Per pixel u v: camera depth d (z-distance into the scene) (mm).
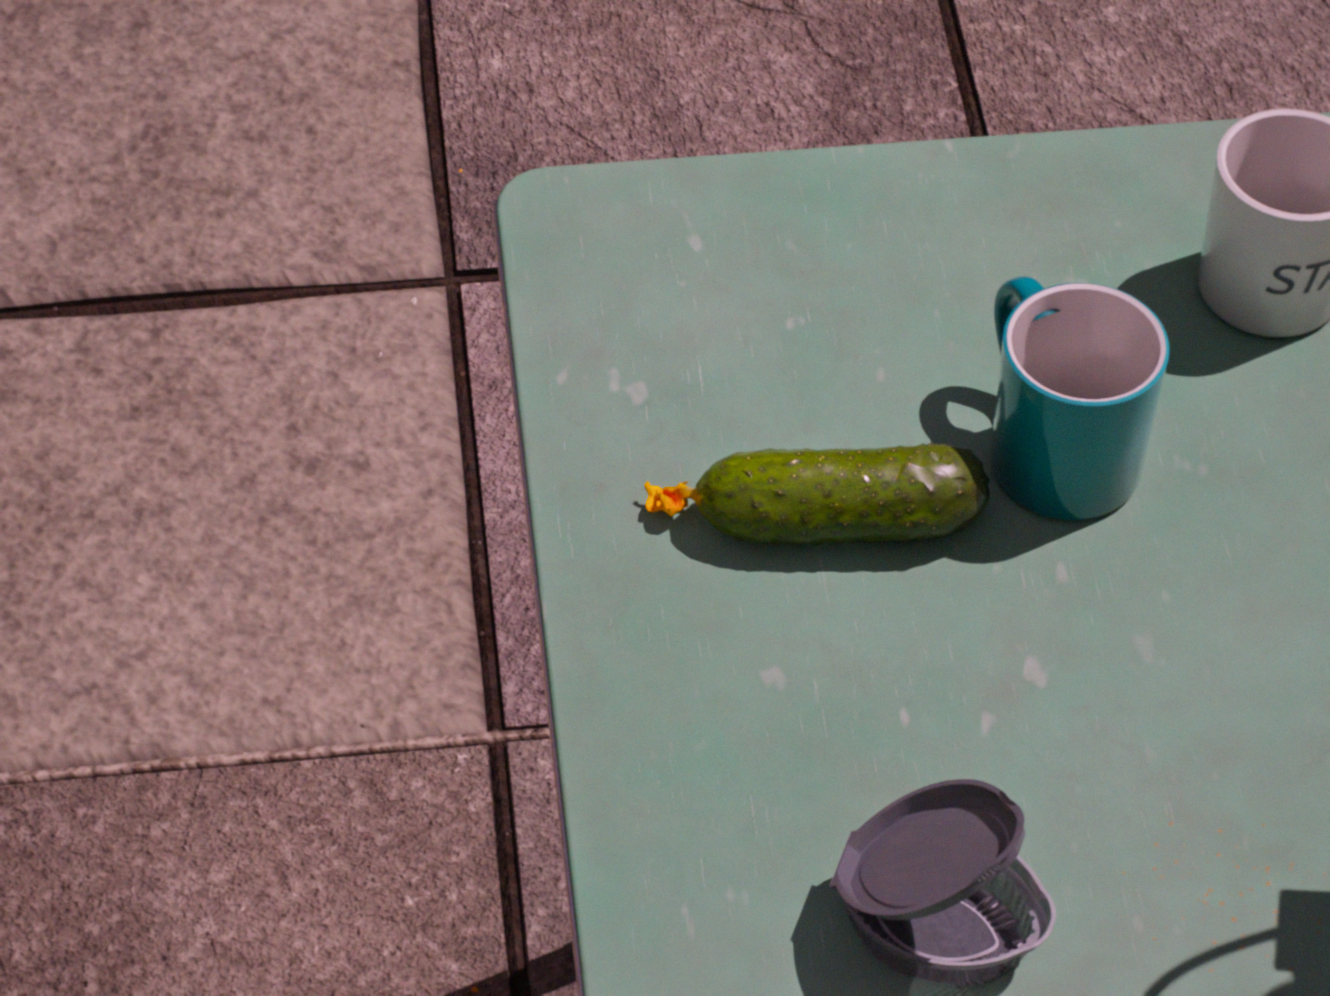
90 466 2577
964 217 1744
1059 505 1598
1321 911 1468
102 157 2800
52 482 2566
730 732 1526
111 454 2586
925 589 1582
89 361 2649
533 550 1601
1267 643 1564
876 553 1596
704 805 1500
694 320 1693
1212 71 2887
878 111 2849
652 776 1510
